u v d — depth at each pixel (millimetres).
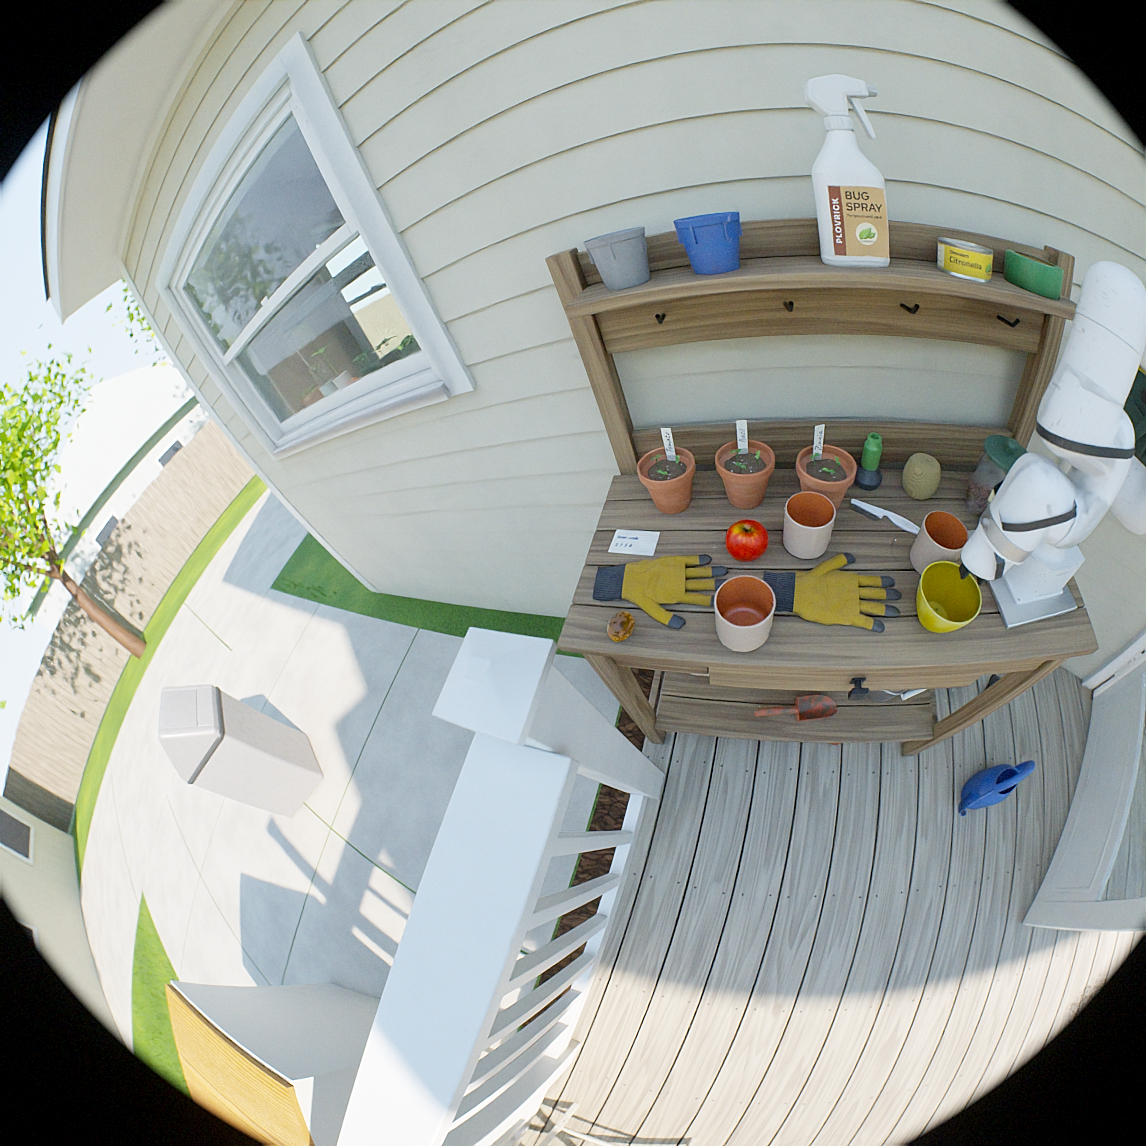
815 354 558
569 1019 492
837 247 320
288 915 868
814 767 937
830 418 646
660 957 674
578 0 168
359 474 1249
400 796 1264
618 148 384
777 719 895
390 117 347
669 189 422
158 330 819
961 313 341
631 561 658
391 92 304
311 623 2234
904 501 538
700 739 1138
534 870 309
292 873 1035
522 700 342
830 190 267
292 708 1758
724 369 644
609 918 717
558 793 366
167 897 792
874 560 496
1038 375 311
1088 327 89
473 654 371
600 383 668
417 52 242
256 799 1092
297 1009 342
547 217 499
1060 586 282
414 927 272
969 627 363
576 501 1050
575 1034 509
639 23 196
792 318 481
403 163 428
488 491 1125
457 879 314
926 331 395
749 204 404
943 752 763
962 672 374
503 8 181
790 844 806
